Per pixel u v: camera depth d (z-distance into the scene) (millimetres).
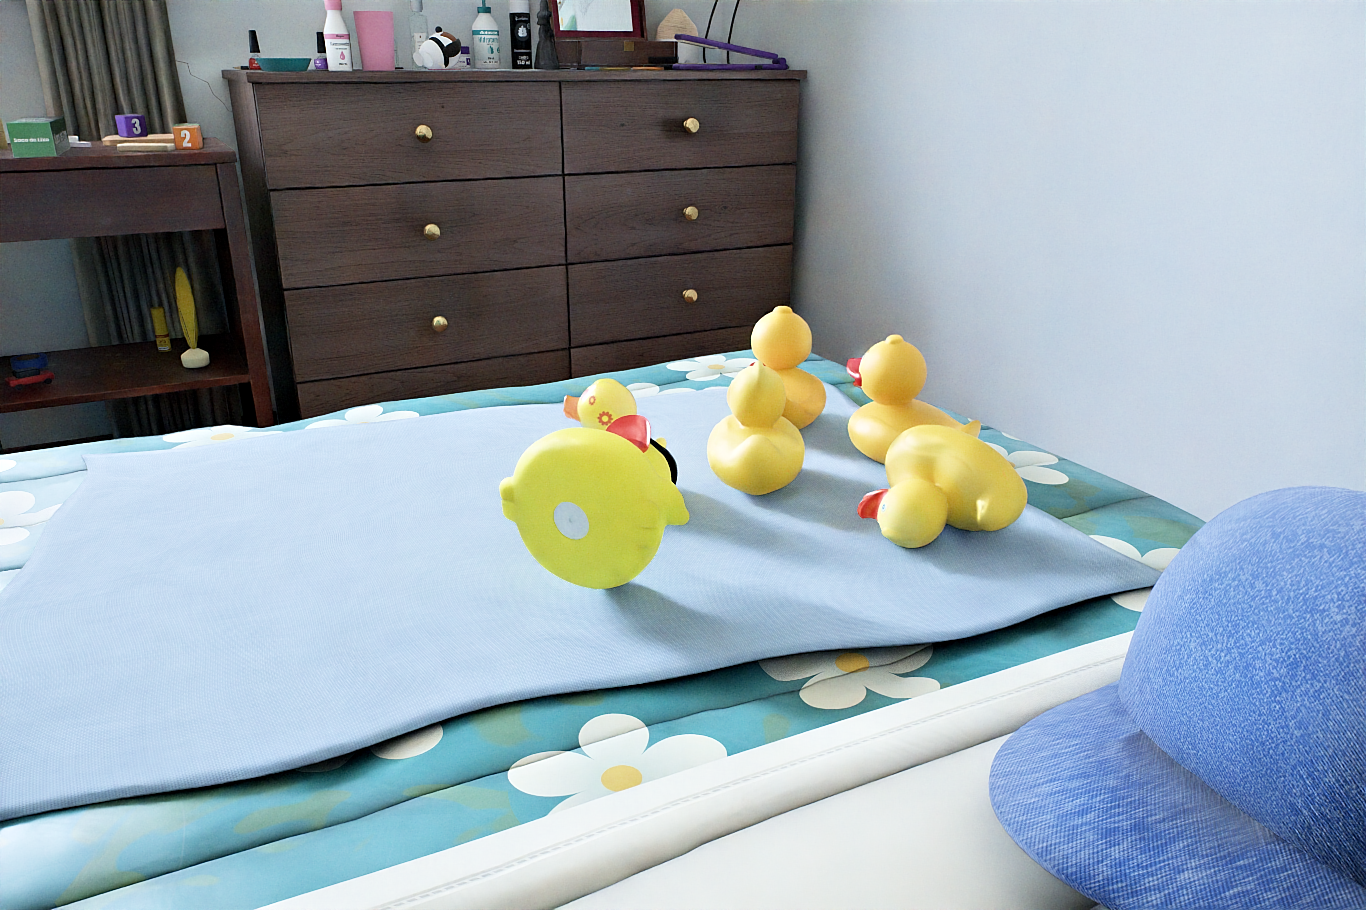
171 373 1952
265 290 2248
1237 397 1573
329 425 866
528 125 2079
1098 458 1831
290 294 1974
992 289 1992
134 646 527
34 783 426
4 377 1926
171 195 1787
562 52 2371
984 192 1968
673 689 501
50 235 1723
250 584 590
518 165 2097
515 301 2191
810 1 2347
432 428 837
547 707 484
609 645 528
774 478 686
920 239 2152
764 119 2323
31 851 392
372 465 762
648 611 561
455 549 632
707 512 684
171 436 829
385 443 805
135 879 379
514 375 2246
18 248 2138
